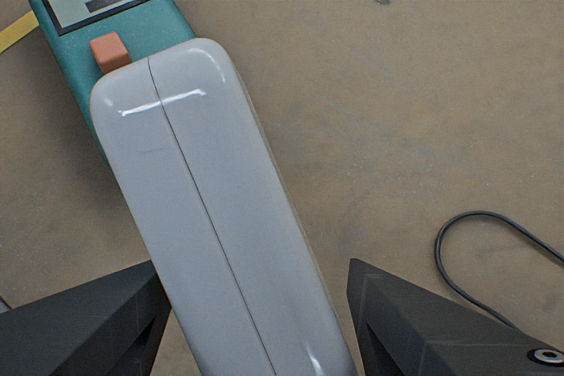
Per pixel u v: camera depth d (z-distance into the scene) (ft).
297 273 0.389
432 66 1.044
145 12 0.985
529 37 1.071
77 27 0.969
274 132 0.986
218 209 0.381
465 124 0.985
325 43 1.074
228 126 0.377
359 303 0.441
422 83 1.027
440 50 1.061
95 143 0.983
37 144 0.984
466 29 1.083
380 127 0.986
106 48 0.911
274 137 0.981
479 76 1.031
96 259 0.886
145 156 0.377
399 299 0.371
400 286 0.398
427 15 1.101
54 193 0.940
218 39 1.084
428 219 0.905
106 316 0.323
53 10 0.987
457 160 0.953
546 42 1.064
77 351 0.281
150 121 0.375
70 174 0.956
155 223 0.382
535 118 0.988
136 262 0.882
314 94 1.021
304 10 1.113
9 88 1.041
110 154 0.381
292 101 1.015
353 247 0.886
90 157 0.970
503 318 0.802
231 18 1.107
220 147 0.378
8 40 1.092
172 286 0.388
